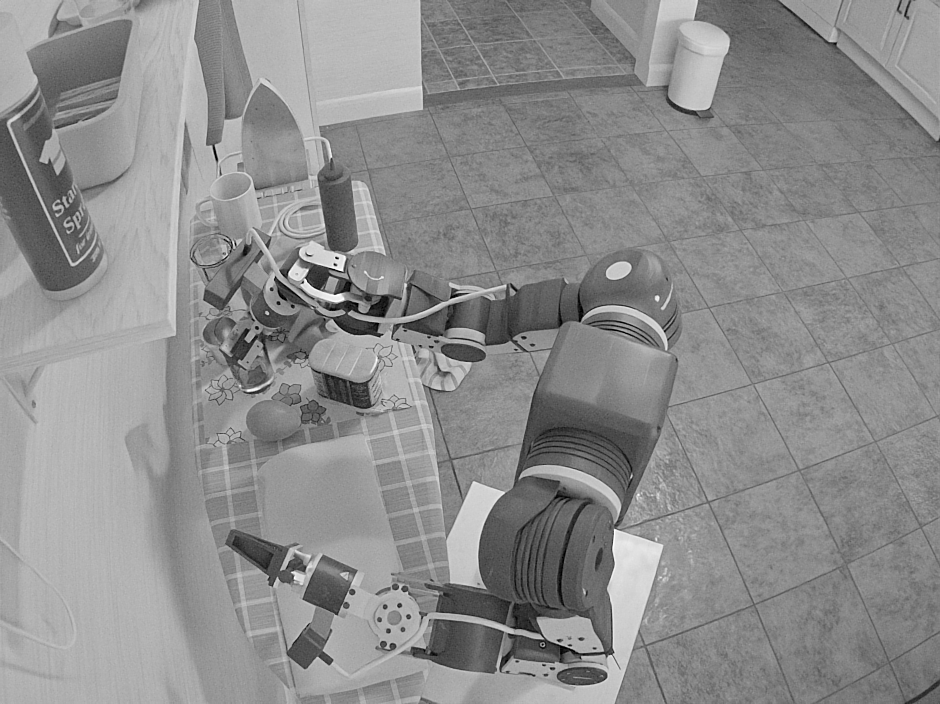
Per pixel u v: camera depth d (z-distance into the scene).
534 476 0.620
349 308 0.840
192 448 1.224
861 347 2.270
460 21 3.587
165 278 0.460
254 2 1.839
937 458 1.989
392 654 0.692
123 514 0.771
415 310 0.843
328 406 1.037
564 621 0.640
